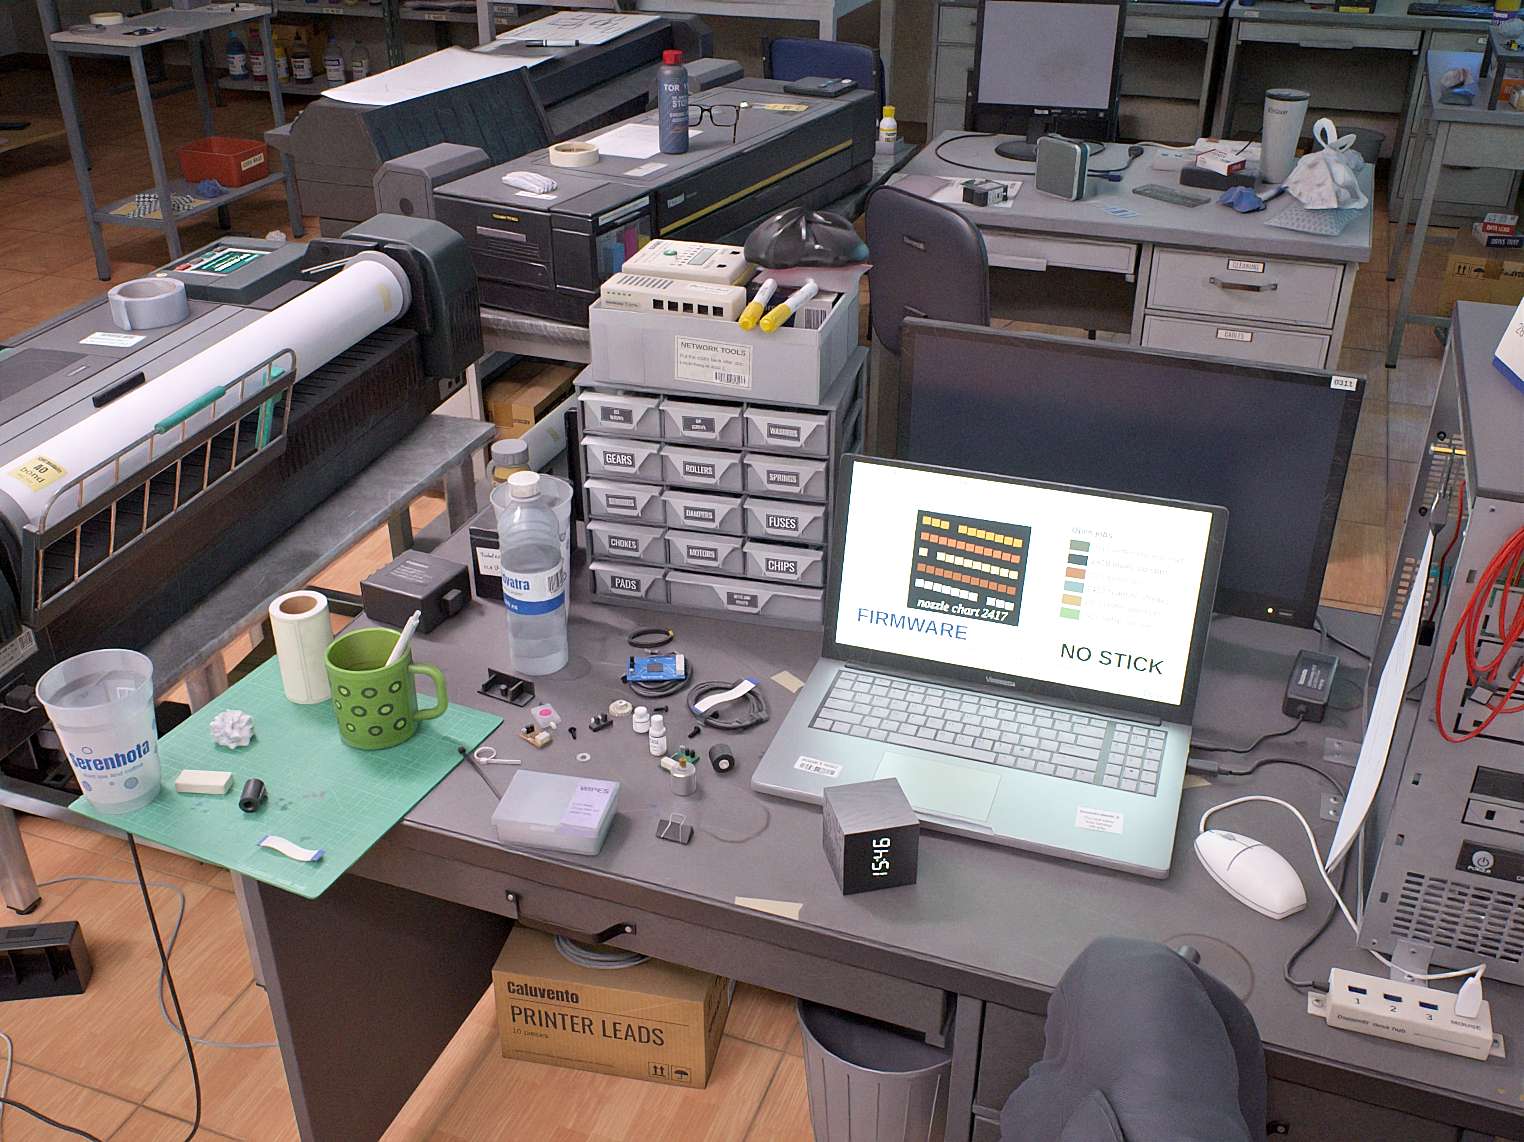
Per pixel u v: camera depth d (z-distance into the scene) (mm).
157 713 2360
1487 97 4086
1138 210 3143
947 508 1515
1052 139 3194
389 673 1441
